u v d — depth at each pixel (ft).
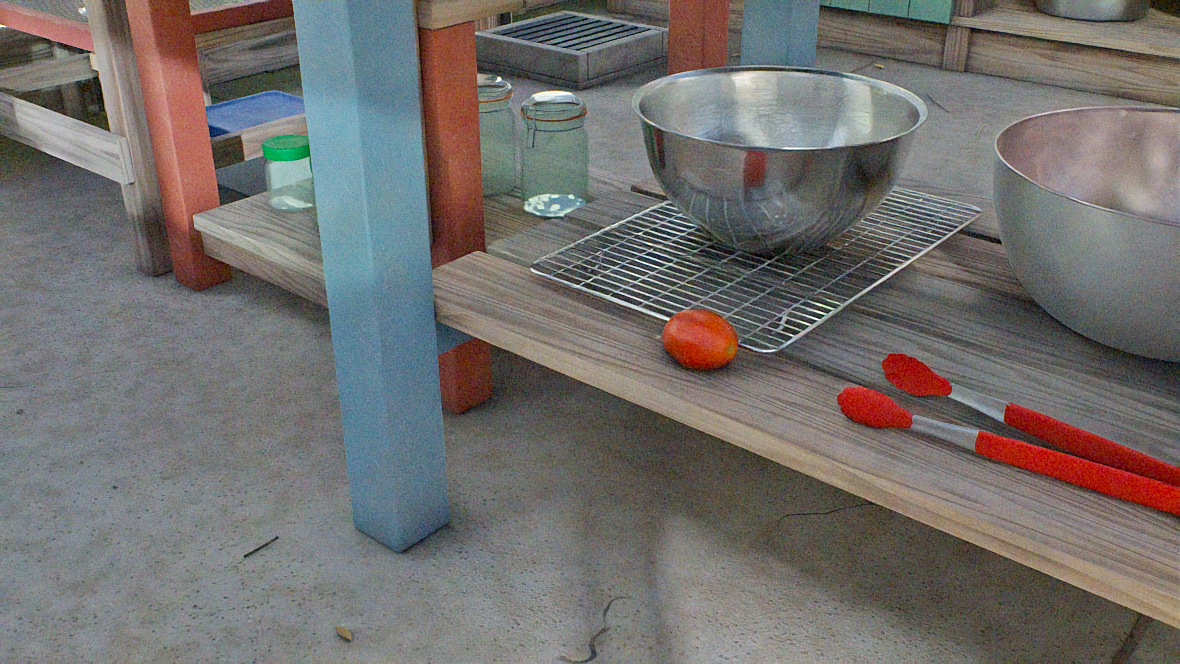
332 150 2.987
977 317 3.197
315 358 4.587
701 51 4.713
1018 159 3.327
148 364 4.547
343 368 3.318
